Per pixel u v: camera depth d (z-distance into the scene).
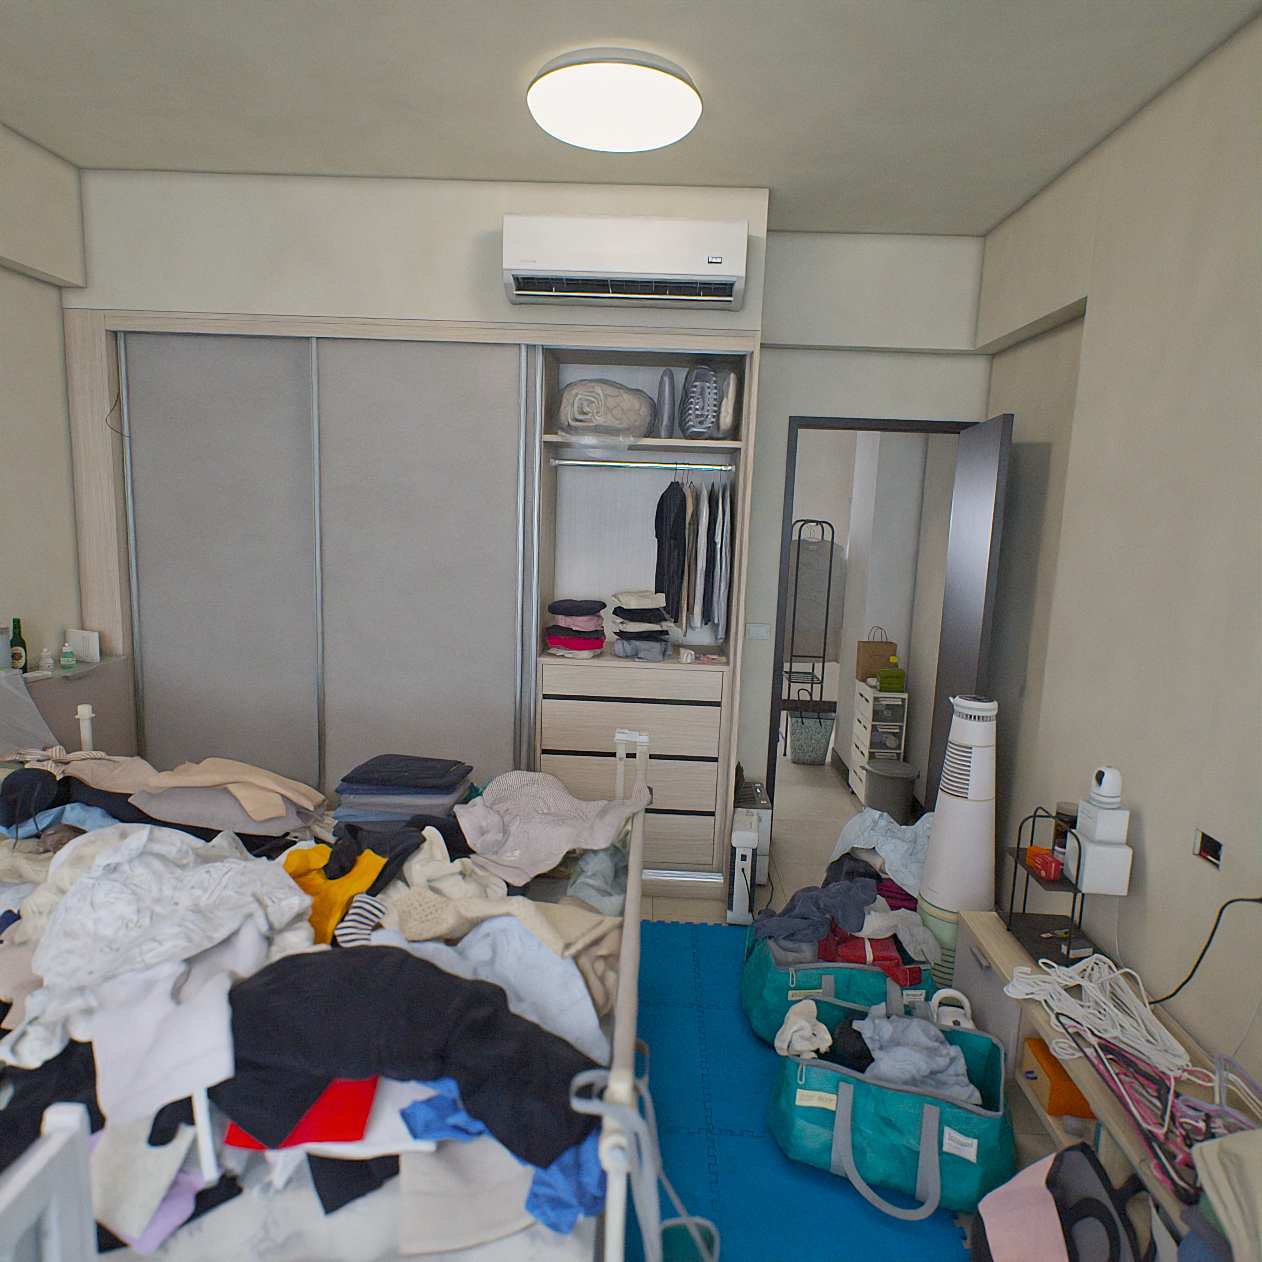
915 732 5.038
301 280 3.478
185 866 1.967
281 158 3.247
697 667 3.767
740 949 3.387
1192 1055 2.115
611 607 4.275
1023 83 2.476
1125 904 2.514
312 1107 1.357
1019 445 3.699
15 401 3.294
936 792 4.124
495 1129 1.352
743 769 4.047
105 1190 1.220
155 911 1.772
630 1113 1.146
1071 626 2.905
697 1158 2.303
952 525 4.144
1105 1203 1.921
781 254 3.899
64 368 3.554
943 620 4.217
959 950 2.822
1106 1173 1.947
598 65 2.348
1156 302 2.484
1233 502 2.115
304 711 3.840
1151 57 2.314
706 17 2.197
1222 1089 1.873
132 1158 1.257
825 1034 2.373
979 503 3.610
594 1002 1.763
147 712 3.865
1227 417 2.151
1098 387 2.793
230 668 3.821
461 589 3.669
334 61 2.496
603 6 2.165
